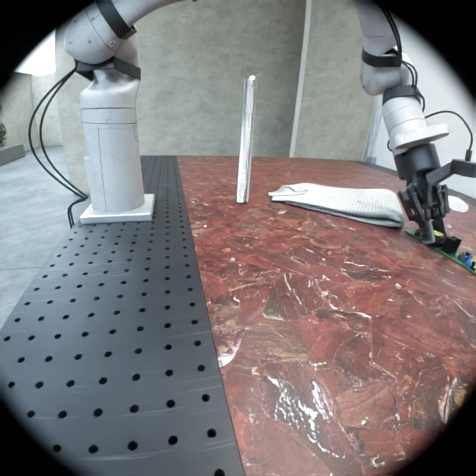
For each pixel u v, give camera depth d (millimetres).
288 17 2742
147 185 649
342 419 155
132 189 431
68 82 2569
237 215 483
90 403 155
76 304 240
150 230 404
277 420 154
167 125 3081
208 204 533
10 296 1381
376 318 245
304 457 133
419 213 386
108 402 157
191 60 2781
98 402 156
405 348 210
